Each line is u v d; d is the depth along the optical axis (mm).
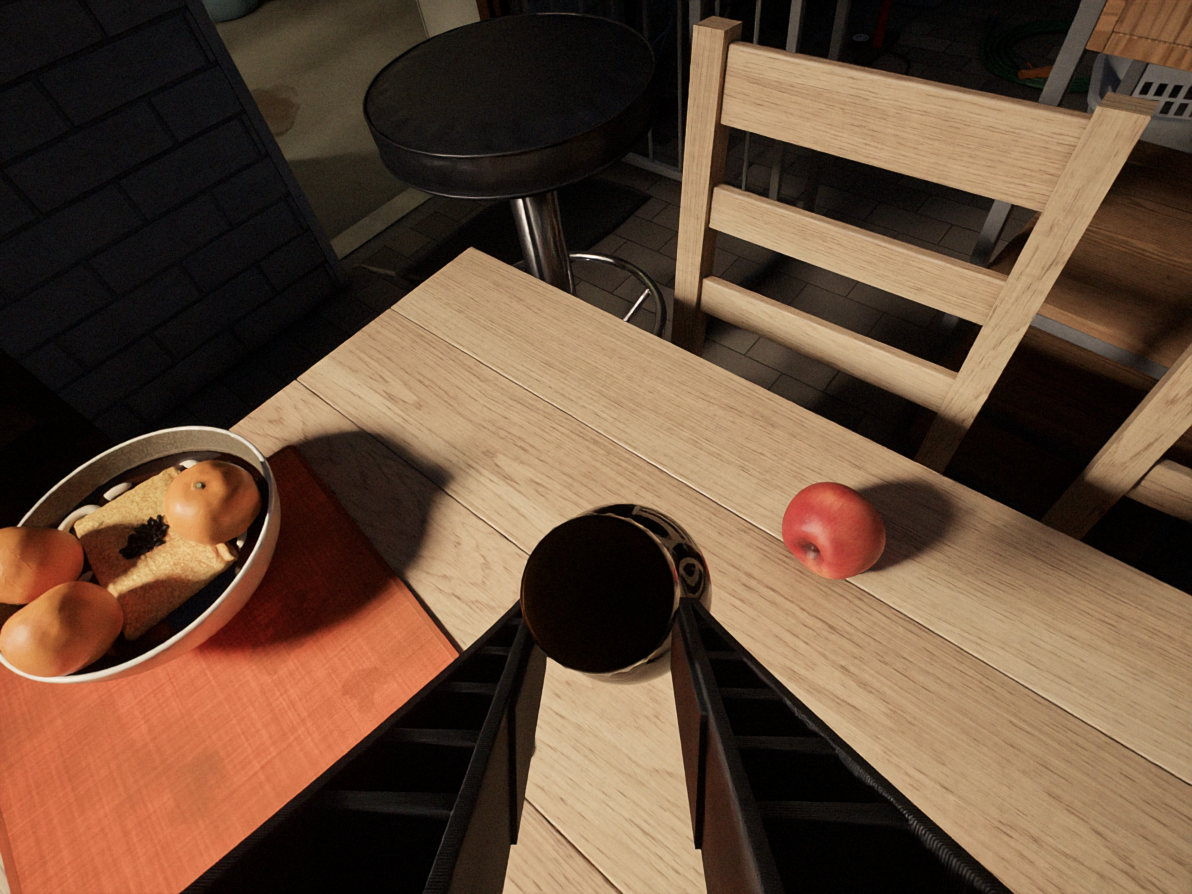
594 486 535
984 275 598
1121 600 436
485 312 678
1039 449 1256
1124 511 1163
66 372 1433
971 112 526
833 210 1866
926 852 66
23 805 429
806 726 87
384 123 788
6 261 1263
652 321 1672
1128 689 404
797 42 1465
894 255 638
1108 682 407
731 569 479
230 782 424
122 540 468
